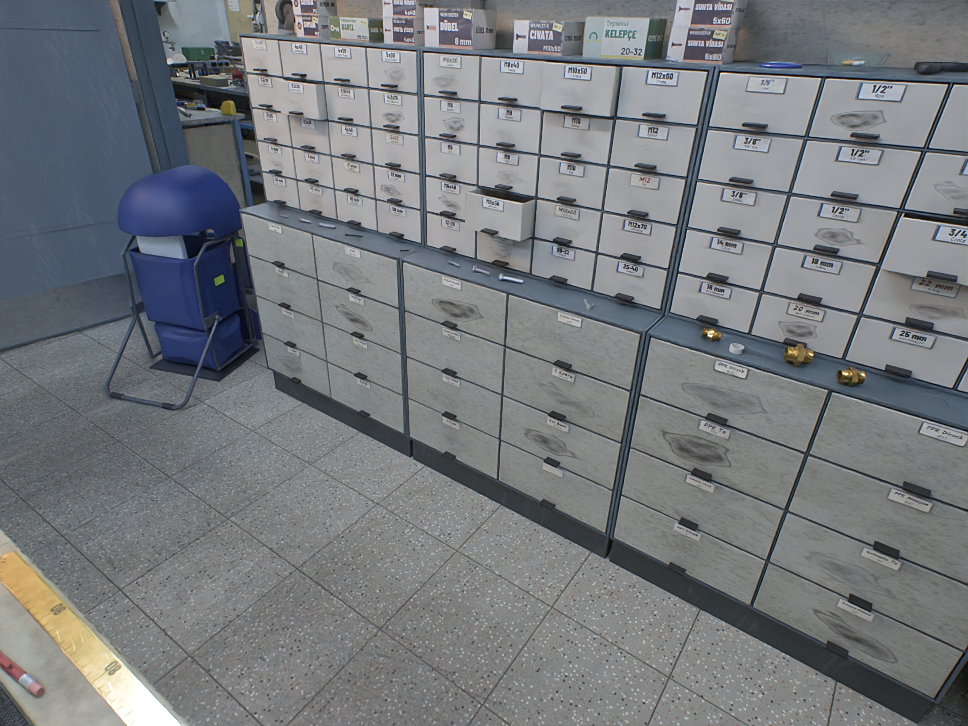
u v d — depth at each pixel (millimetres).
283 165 2130
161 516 1934
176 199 2313
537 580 1748
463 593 1703
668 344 1396
